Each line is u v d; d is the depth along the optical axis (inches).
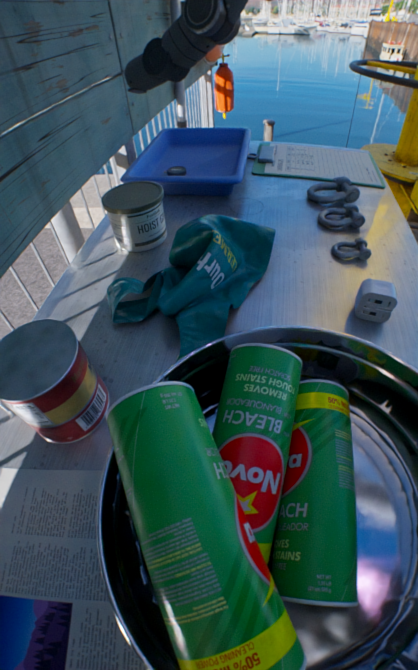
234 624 5.11
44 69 15.38
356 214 20.87
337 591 7.18
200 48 8.36
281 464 9.13
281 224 22.20
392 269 18.72
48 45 15.18
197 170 28.47
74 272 20.08
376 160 52.77
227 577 5.60
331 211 22.26
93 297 18.45
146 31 26.48
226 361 12.06
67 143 19.04
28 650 8.35
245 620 5.17
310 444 9.78
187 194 25.41
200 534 6.02
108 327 16.89
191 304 17.22
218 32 7.82
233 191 25.70
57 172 18.68
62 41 16.17
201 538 5.98
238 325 16.47
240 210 23.65
